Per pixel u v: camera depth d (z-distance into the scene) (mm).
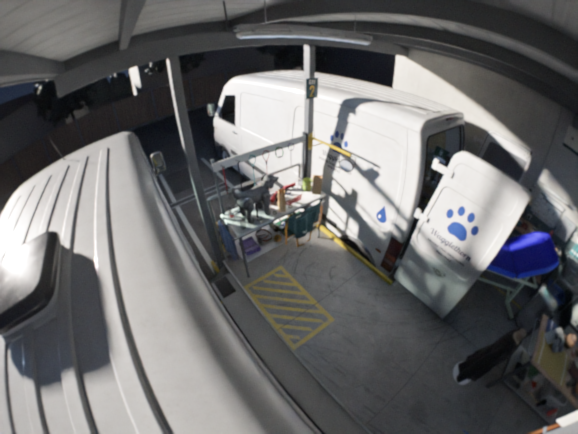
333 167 3150
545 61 601
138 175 1224
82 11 406
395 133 2235
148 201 1024
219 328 605
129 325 539
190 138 2063
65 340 447
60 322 486
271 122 3912
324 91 2835
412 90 3492
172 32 1532
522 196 1302
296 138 2887
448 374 1967
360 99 2490
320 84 3144
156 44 1365
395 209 2559
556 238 2130
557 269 2176
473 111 2757
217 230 3005
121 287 632
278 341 768
